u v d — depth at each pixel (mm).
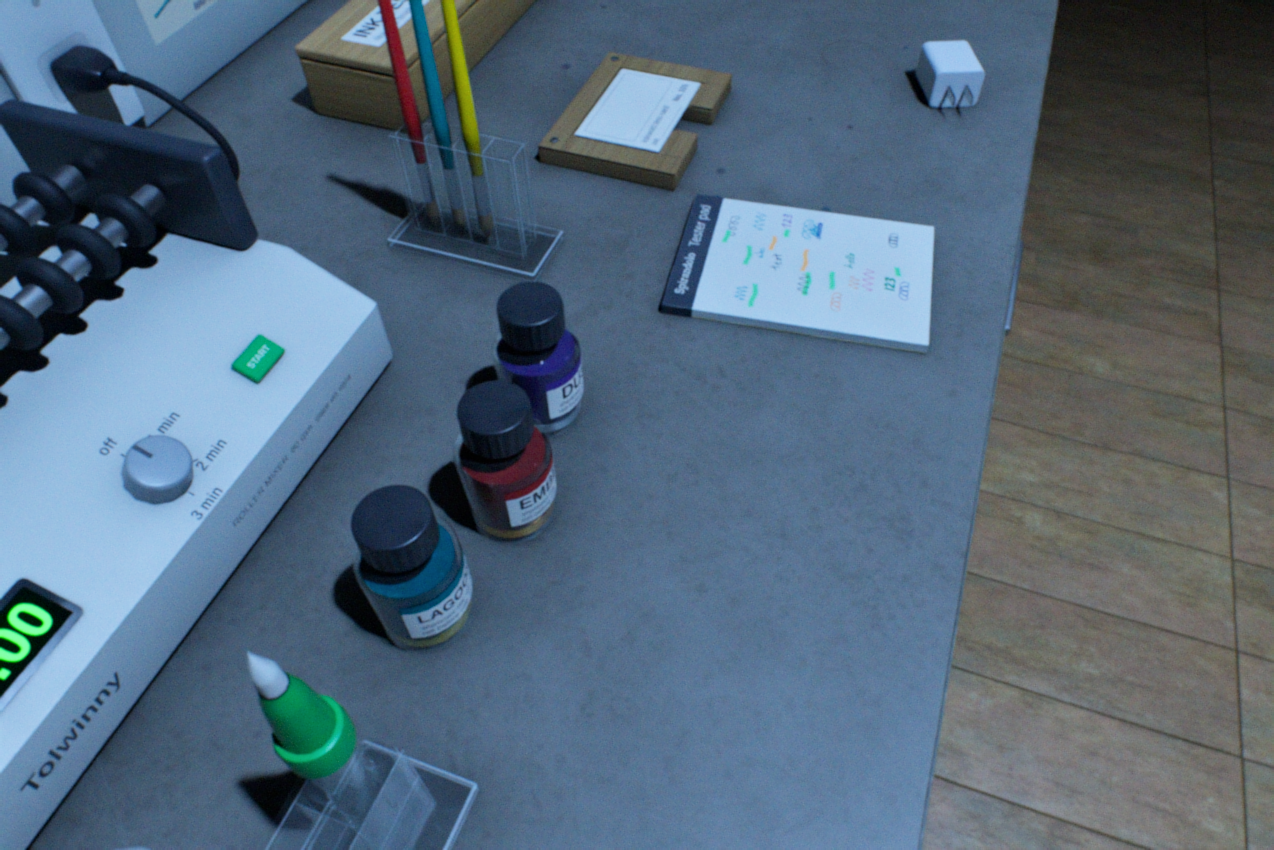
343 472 448
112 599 350
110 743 363
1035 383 1675
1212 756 1239
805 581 407
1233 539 1458
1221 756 1239
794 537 422
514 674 380
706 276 528
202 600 391
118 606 350
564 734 364
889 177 599
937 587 405
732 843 337
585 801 347
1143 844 1168
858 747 360
